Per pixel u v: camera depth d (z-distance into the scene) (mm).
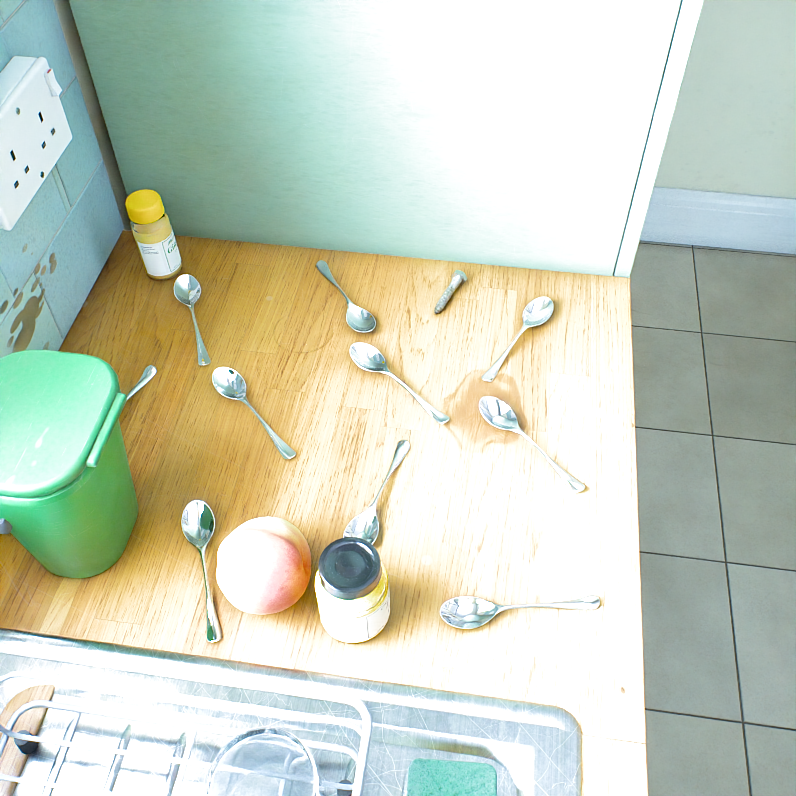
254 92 900
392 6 810
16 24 795
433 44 832
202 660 717
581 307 985
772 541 1832
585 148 895
